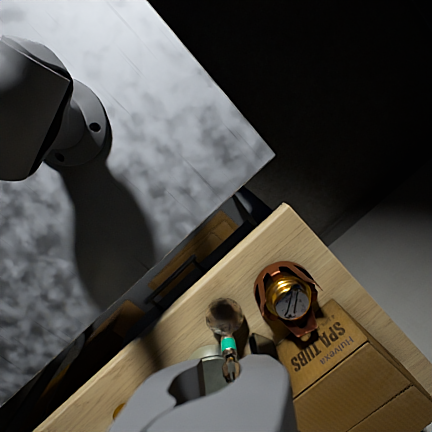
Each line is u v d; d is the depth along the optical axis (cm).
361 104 116.4
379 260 96.5
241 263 41.6
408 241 92.9
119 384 47.5
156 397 11.5
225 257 43.1
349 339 36.5
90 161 33.5
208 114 32.6
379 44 109.7
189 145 33.6
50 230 35.9
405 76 113.9
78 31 29.3
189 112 32.4
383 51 110.5
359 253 106.6
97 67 30.5
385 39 109.2
